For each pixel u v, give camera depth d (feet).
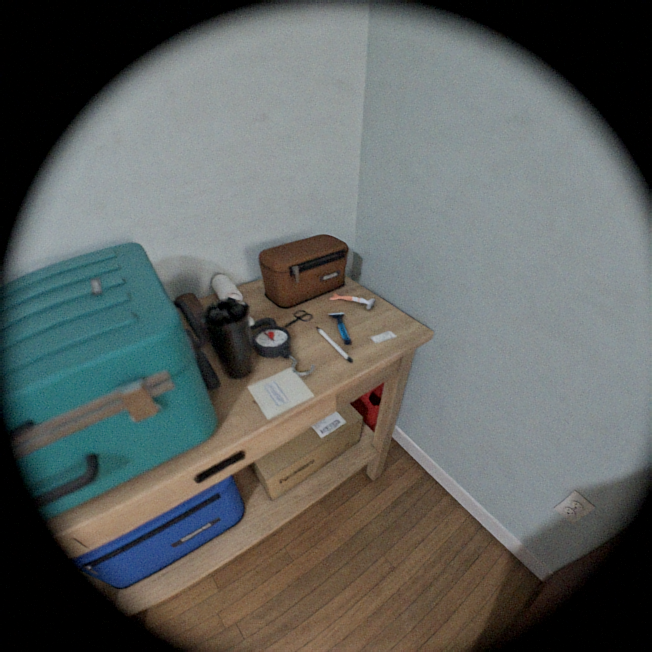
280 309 2.565
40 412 0.923
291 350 2.168
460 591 2.931
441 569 3.114
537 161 1.758
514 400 2.584
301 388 1.888
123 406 1.134
